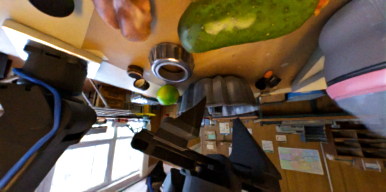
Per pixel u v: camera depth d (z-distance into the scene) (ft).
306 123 4.564
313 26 0.375
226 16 0.241
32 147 0.321
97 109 1.901
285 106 6.479
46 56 0.399
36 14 0.309
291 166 5.832
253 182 0.279
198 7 0.246
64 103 0.396
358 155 4.231
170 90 0.838
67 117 0.392
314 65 0.535
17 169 0.300
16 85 0.325
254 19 0.238
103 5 0.235
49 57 0.404
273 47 0.489
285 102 6.512
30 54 0.383
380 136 3.976
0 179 0.298
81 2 0.288
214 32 0.268
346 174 4.695
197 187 0.207
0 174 0.300
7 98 0.311
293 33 0.409
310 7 0.224
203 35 0.277
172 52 0.441
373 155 4.248
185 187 0.233
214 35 0.273
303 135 5.017
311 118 4.273
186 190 0.223
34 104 0.338
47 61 0.399
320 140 4.875
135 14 0.243
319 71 0.593
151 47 0.478
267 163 0.293
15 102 0.318
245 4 0.227
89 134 6.395
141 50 0.496
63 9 0.258
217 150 8.458
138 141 0.229
